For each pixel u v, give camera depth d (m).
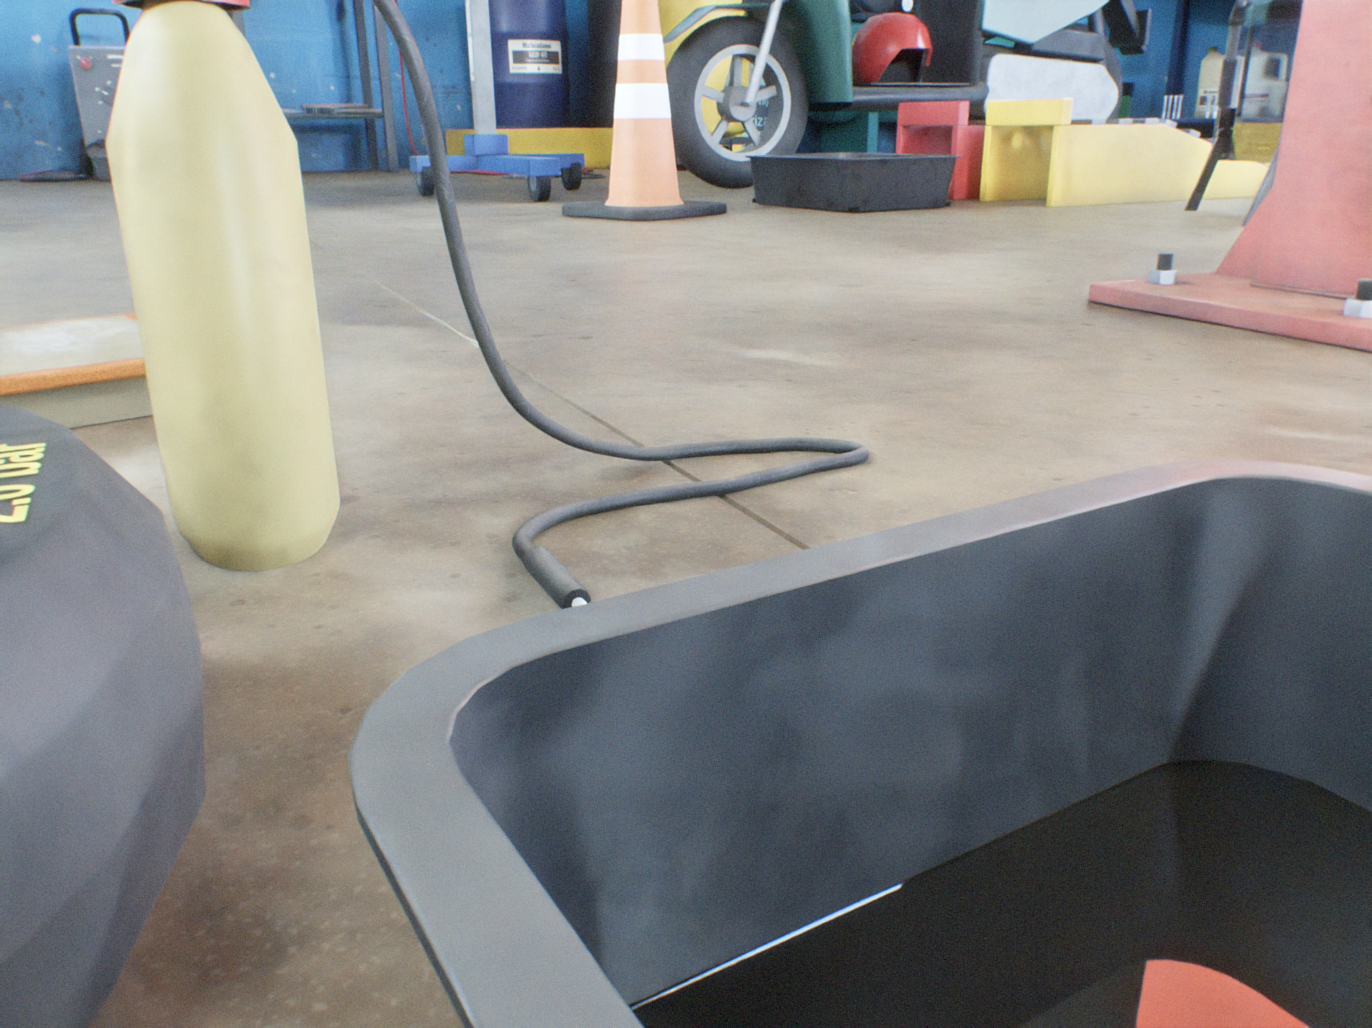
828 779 0.232
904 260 1.480
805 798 0.230
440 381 0.801
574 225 2.054
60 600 0.211
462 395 0.758
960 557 0.240
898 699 0.238
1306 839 0.264
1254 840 0.264
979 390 0.758
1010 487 0.556
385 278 1.354
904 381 0.786
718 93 3.076
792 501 0.538
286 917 0.258
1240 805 0.278
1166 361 0.843
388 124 4.497
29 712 0.187
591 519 0.516
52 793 0.187
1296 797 0.281
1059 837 0.266
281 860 0.278
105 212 2.505
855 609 0.227
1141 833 0.267
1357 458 0.597
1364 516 0.269
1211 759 0.298
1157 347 0.895
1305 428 0.656
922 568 0.235
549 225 2.060
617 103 2.194
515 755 0.189
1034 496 0.267
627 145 2.191
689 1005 0.216
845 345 0.916
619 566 0.461
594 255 1.573
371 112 4.741
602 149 4.781
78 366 0.675
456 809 0.147
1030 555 0.252
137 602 0.234
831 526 0.504
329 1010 0.230
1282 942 0.231
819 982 0.222
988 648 0.250
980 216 2.161
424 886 0.132
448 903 0.129
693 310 1.097
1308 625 0.282
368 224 2.121
